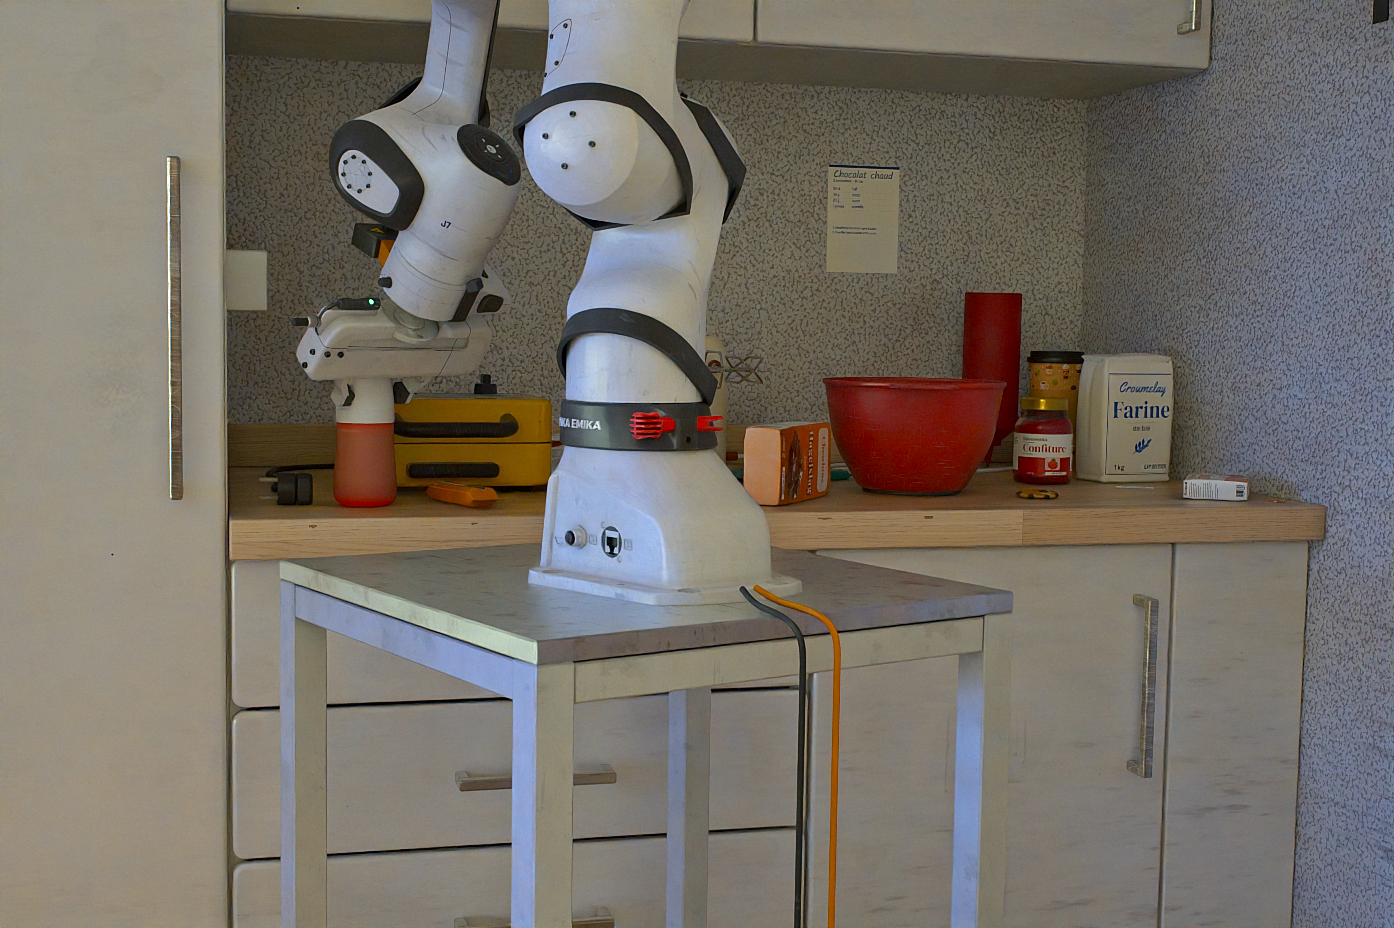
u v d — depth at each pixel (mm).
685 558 1297
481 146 1636
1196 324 2265
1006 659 1369
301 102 2259
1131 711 1987
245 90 2240
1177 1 2200
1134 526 1935
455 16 1670
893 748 1916
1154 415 2238
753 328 2440
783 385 2458
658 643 1181
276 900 1757
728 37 2058
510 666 1158
